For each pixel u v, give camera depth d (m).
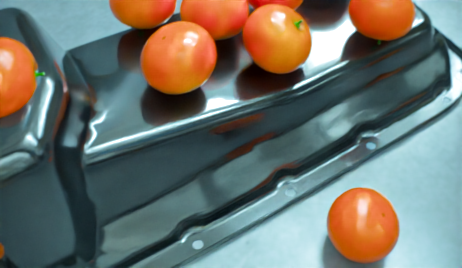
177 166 0.469
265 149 0.510
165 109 0.463
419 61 0.573
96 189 0.436
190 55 0.437
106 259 0.458
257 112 0.486
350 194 0.453
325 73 0.515
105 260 0.458
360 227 0.433
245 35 0.486
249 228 0.492
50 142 0.356
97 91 0.468
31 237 0.385
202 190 0.488
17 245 0.382
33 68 0.373
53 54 0.417
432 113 0.573
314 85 0.510
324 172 0.530
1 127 0.351
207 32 0.460
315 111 0.526
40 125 0.355
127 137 0.437
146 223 0.471
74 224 0.408
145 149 0.442
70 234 0.409
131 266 0.471
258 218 0.500
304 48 0.482
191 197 0.485
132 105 0.462
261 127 0.498
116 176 0.440
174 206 0.480
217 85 0.492
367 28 0.507
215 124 0.468
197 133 0.462
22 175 0.343
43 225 0.383
